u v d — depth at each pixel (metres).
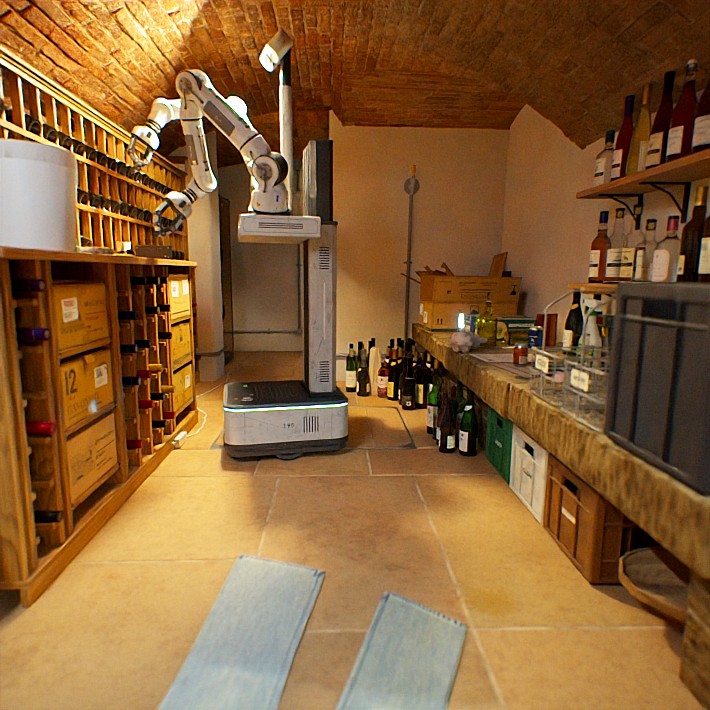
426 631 1.154
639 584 1.228
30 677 1.033
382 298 3.744
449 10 2.042
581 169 2.533
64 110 2.010
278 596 1.273
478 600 1.277
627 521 1.318
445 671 1.042
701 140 1.503
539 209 3.044
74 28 1.919
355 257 3.688
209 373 3.785
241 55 2.571
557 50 2.007
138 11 1.987
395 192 3.622
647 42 1.700
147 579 1.355
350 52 2.589
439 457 2.266
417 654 1.086
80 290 1.503
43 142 1.824
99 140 2.325
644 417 0.989
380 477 2.038
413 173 3.508
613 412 1.092
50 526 1.360
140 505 1.781
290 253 5.129
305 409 2.168
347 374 3.465
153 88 2.614
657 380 0.950
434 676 1.028
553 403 1.392
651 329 0.968
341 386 3.666
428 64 2.546
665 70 1.755
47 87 1.850
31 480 1.343
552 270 2.856
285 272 5.159
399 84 2.997
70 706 0.965
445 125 3.539
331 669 1.054
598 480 1.140
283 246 5.115
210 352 3.758
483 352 2.361
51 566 1.333
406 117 3.442
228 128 1.911
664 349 0.930
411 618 1.197
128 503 1.795
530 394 1.556
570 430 1.281
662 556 1.314
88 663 1.068
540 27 1.916
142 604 1.255
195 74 1.865
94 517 1.562
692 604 0.995
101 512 1.608
